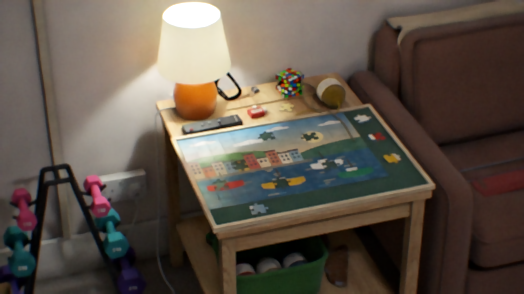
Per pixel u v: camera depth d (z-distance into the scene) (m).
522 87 3.259
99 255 3.469
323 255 3.044
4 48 3.013
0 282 3.247
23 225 3.022
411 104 3.197
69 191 3.327
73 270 3.468
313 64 3.359
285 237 2.760
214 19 3.052
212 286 3.143
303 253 3.219
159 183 3.297
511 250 2.945
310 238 3.165
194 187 2.800
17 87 3.088
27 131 3.173
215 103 3.114
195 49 2.940
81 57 3.101
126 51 3.135
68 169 3.093
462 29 3.169
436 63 3.143
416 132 3.043
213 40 2.955
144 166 3.364
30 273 3.104
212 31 2.945
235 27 3.205
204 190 2.795
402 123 3.086
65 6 3.003
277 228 2.736
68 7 3.008
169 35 2.949
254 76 3.315
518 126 3.337
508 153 3.251
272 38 3.264
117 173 3.342
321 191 2.791
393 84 3.266
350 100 3.195
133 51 3.142
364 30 3.351
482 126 3.257
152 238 3.499
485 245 2.922
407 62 3.161
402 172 2.862
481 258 2.943
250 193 2.782
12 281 3.249
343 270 3.182
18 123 3.150
